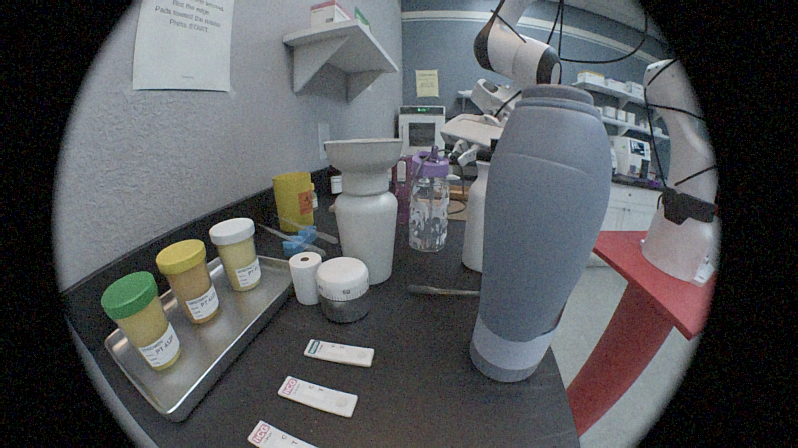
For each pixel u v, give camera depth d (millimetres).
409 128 2115
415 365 212
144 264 244
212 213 383
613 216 1605
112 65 147
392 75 1788
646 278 238
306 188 521
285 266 366
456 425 148
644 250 302
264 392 172
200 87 317
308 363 212
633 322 292
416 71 2168
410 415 161
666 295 191
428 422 154
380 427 151
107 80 148
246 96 442
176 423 115
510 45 336
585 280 1694
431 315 281
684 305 160
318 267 293
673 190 226
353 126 1096
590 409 350
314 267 287
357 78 940
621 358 303
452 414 159
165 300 252
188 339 209
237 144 445
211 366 167
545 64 308
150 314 153
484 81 407
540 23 1653
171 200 305
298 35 495
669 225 238
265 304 288
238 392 166
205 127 354
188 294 220
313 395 172
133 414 101
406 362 216
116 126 185
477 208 340
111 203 197
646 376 698
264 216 538
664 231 250
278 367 202
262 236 507
